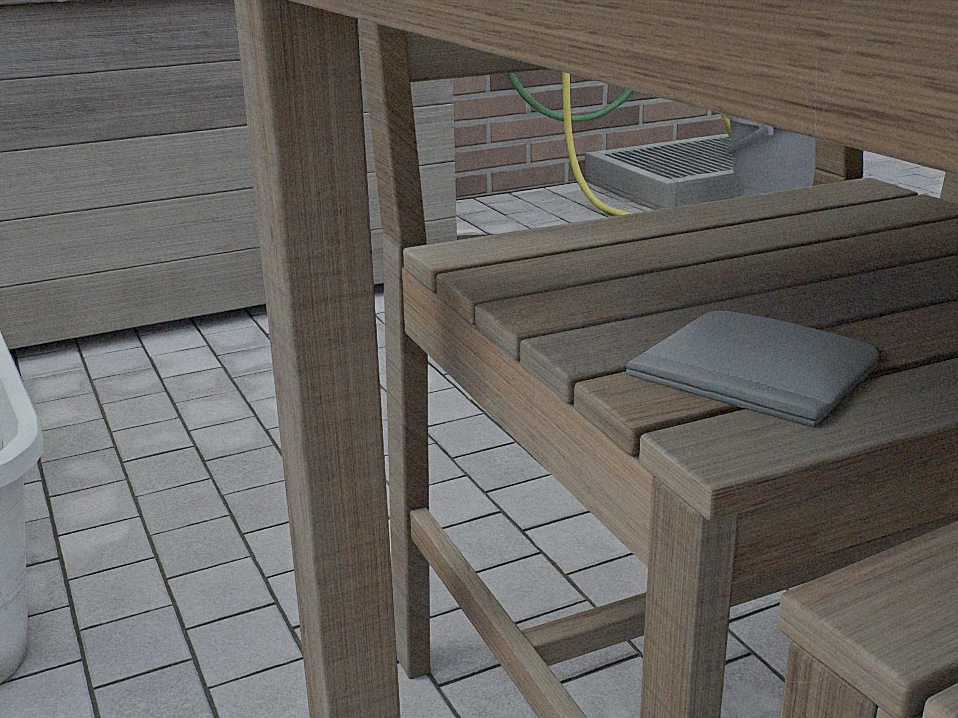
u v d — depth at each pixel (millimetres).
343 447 730
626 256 783
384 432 1503
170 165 1736
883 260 763
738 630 1089
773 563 536
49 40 1594
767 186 2266
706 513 486
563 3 339
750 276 738
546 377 617
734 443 518
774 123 262
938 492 571
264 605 1146
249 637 1095
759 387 555
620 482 561
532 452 660
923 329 645
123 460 1445
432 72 813
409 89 799
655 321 665
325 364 702
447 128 1930
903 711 365
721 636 528
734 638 1078
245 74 660
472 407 1570
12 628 1017
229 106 1745
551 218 2459
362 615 789
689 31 285
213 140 1753
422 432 906
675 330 651
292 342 687
